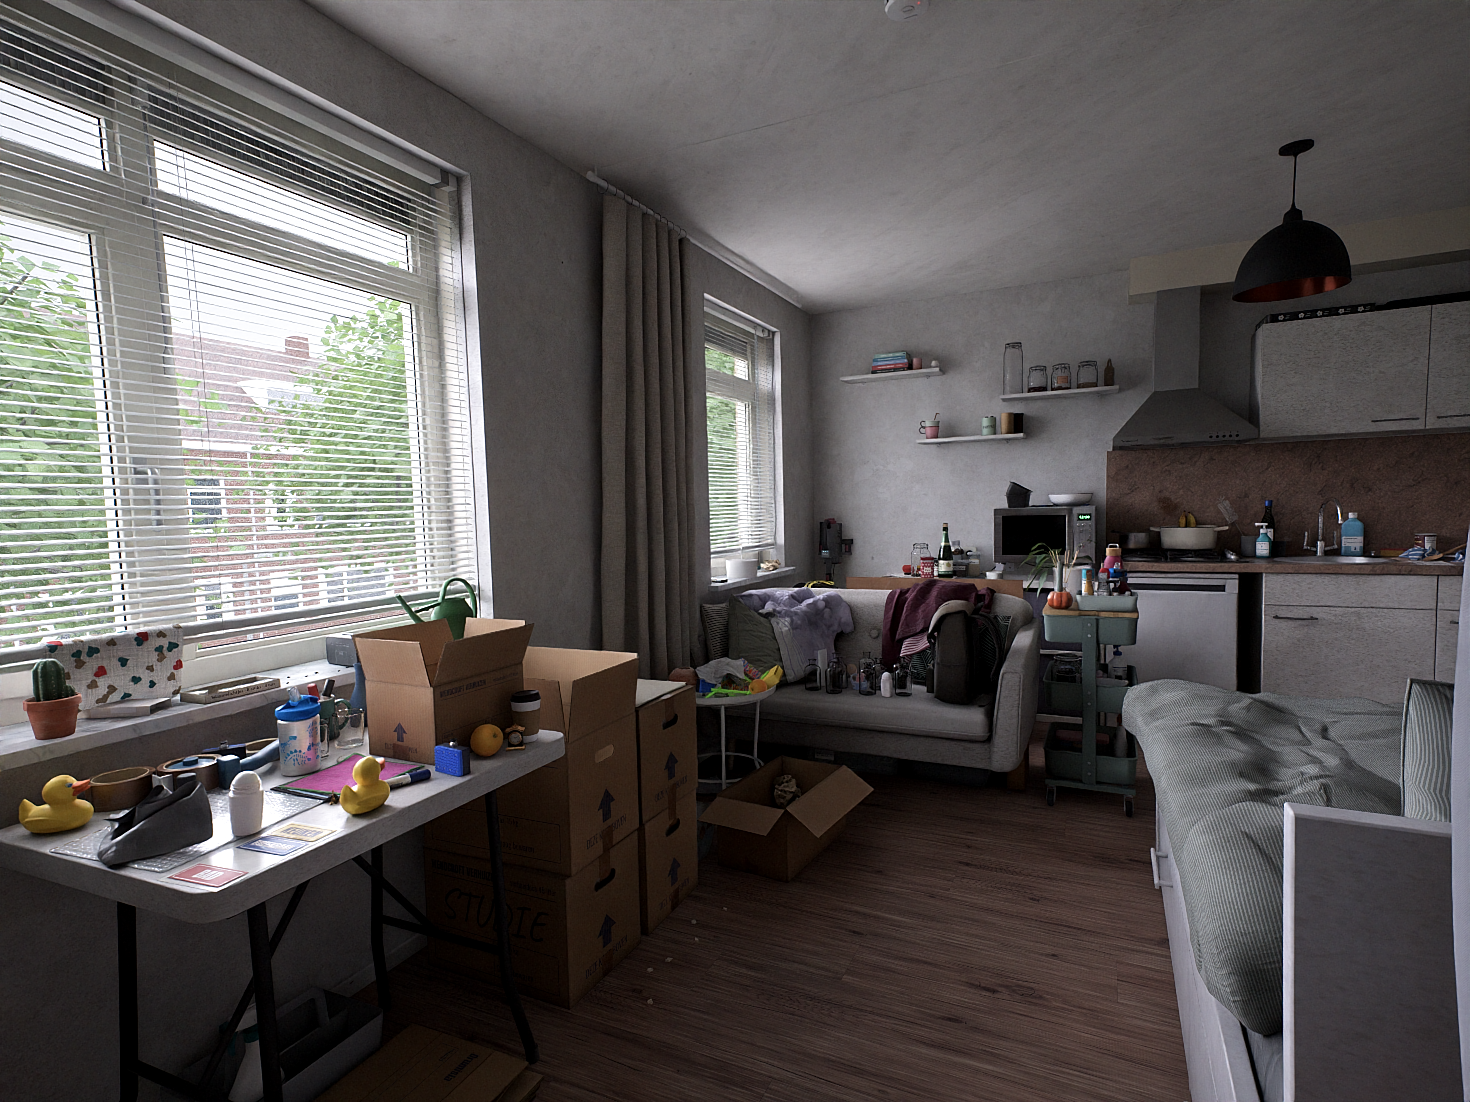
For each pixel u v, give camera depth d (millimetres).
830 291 4590
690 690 2479
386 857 2150
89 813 1351
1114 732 3471
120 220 1650
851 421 5076
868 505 5070
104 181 1701
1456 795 510
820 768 3008
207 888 1110
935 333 4811
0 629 1466
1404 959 654
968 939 2227
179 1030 1691
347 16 1981
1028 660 3038
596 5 1949
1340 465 4019
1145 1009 1922
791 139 2672
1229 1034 1186
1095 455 4486
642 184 3007
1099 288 4417
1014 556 4268
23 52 1610
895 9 1929
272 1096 1273
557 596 2797
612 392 2919
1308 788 1544
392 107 2154
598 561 3020
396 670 1618
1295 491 4104
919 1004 1950
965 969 2088
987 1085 1685
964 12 2019
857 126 2595
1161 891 2479
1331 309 3741
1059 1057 1764
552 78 2266
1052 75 2331
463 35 2061
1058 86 2393
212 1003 1749
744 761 3783
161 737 1645
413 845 2232
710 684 3007
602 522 2948
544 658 2344
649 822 2279
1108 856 2718
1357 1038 672
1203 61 2295
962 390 4768
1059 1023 1875
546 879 1963
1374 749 1825
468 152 2403
